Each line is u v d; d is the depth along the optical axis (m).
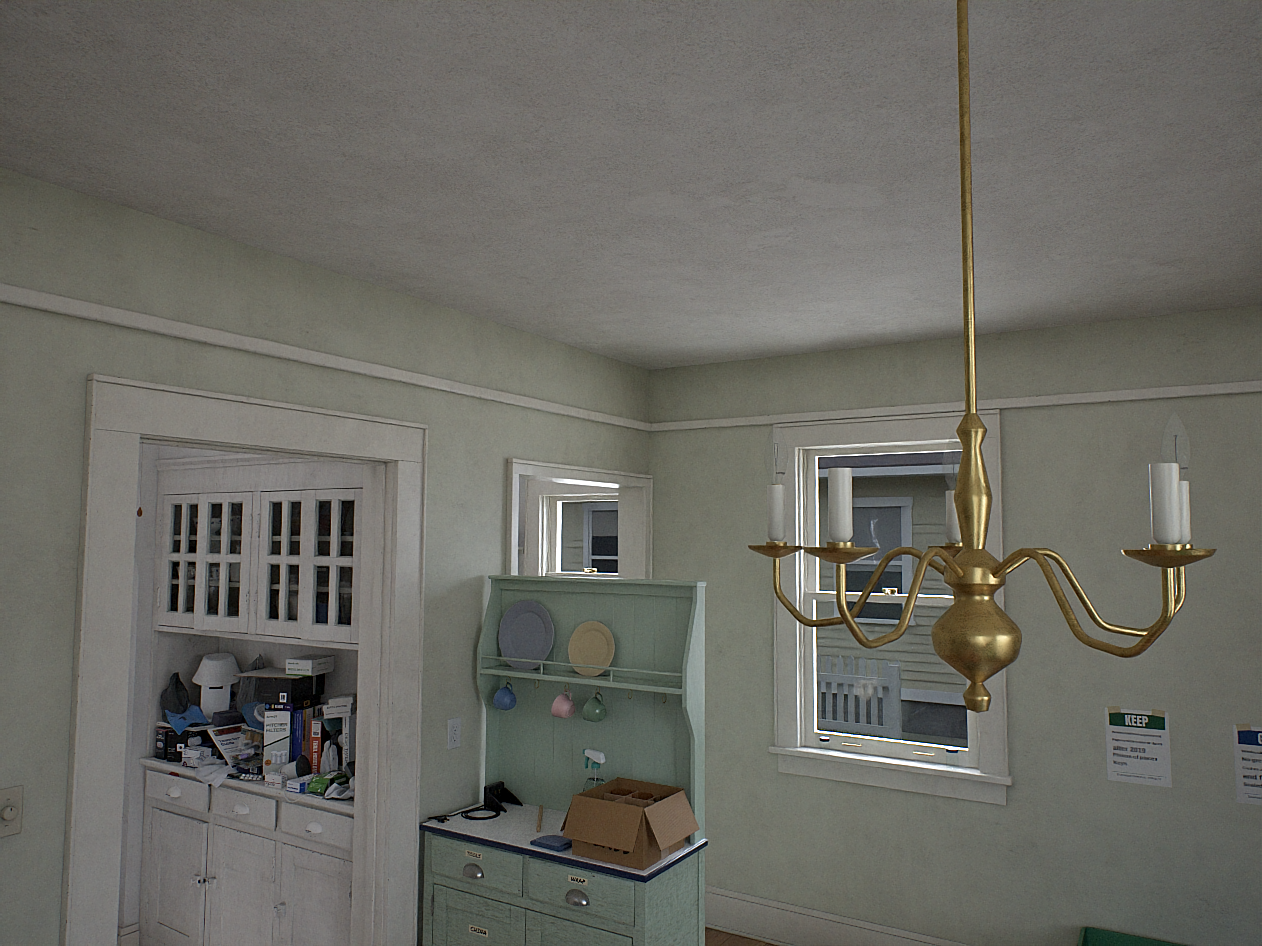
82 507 2.371
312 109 1.929
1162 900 3.495
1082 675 3.688
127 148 2.129
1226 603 3.449
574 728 3.463
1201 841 3.442
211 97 1.880
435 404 3.494
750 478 4.512
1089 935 3.551
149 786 3.968
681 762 3.217
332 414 3.040
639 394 4.772
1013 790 3.795
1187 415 3.555
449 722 3.493
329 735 3.739
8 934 2.202
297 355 2.935
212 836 3.758
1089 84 1.803
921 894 3.960
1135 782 3.566
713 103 1.891
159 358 2.571
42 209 2.322
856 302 3.460
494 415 3.785
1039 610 3.787
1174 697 3.517
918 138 2.050
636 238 2.742
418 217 2.574
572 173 2.258
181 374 2.625
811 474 4.442
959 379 4.016
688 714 3.096
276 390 2.894
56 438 2.332
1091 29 1.610
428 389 3.465
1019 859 3.766
